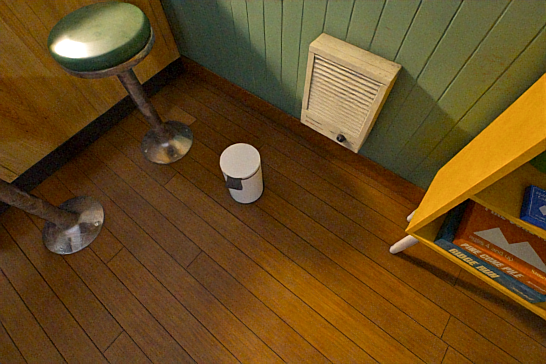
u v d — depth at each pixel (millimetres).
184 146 1446
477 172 603
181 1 1276
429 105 852
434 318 1020
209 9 1190
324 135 1311
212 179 1359
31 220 1292
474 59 681
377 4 734
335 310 1050
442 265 1112
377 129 1071
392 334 1001
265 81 1314
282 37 1040
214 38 1323
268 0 955
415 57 772
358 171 1345
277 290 1095
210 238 1212
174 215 1273
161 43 1518
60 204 1316
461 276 1088
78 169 1423
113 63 847
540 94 541
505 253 723
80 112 1362
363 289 1082
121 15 904
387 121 1009
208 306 1076
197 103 1617
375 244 1167
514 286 743
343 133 1098
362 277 1104
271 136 1474
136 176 1387
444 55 719
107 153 1466
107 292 1117
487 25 614
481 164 611
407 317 1026
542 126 449
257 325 1036
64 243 1207
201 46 1449
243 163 1068
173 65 1660
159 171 1395
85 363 998
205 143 1470
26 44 1044
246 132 1494
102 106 1432
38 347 1029
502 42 619
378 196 1276
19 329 1061
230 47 1294
